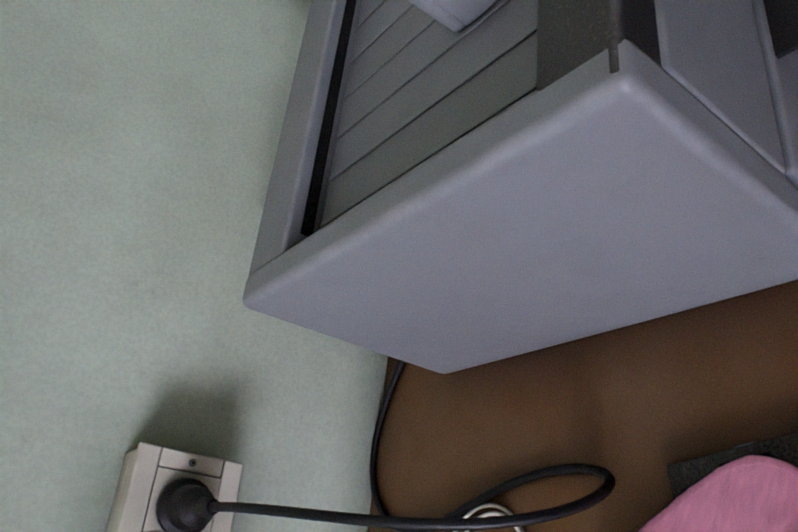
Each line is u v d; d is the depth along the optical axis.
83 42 0.604
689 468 0.387
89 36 0.610
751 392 0.382
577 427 0.477
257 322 0.631
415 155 0.427
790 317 0.379
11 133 0.541
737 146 0.300
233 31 0.717
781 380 0.370
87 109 0.588
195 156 0.643
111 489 0.509
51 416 0.498
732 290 0.398
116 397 0.532
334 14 0.589
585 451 0.464
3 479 0.466
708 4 0.335
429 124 0.426
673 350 0.435
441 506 0.563
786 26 0.376
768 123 0.338
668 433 0.417
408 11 0.519
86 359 0.526
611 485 0.391
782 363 0.373
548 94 0.285
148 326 0.566
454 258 0.397
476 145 0.317
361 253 0.404
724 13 0.347
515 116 0.300
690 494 0.378
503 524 0.351
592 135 0.280
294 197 0.504
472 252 0.388
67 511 0.485
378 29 0.557
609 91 0.258
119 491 0.500
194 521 0.461
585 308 0.444
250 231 0.656
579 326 0.474
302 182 0.512
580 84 0.270
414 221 0.362
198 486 0.476
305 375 0.646
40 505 0.476
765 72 0.361
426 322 0.498
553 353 0.521
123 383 0.539
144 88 0.630
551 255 0.381
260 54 0.731
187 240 0.612
